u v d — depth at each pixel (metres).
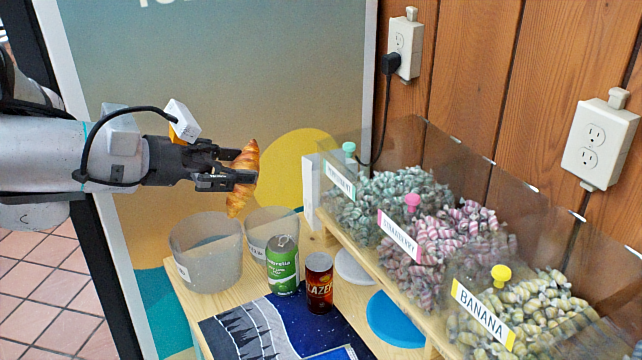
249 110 1.129
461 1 0.979
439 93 1.109
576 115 0.786
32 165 0.652
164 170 0.751
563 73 0.829
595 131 0.764
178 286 1.110
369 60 1.221
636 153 0.759
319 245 1.212
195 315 1.043
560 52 0.823
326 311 1.034
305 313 1.042
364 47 1.196
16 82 0.701
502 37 0.917
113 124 0.692
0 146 0.632
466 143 1.078
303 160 1.216
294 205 1.327
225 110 1.101
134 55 0.956
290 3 1.055
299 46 1.113
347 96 1.240
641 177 0.763
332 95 1.217
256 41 1.059
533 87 0.888
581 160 0.799
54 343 2.110
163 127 1.052
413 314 0.907
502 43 0.921
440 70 1.085
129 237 1.138
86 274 2.438
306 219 1.292
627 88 0.744
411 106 1.210
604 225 0.841
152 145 0.745
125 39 0.935
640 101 0.732
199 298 1.081
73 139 0.678
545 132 0.892
